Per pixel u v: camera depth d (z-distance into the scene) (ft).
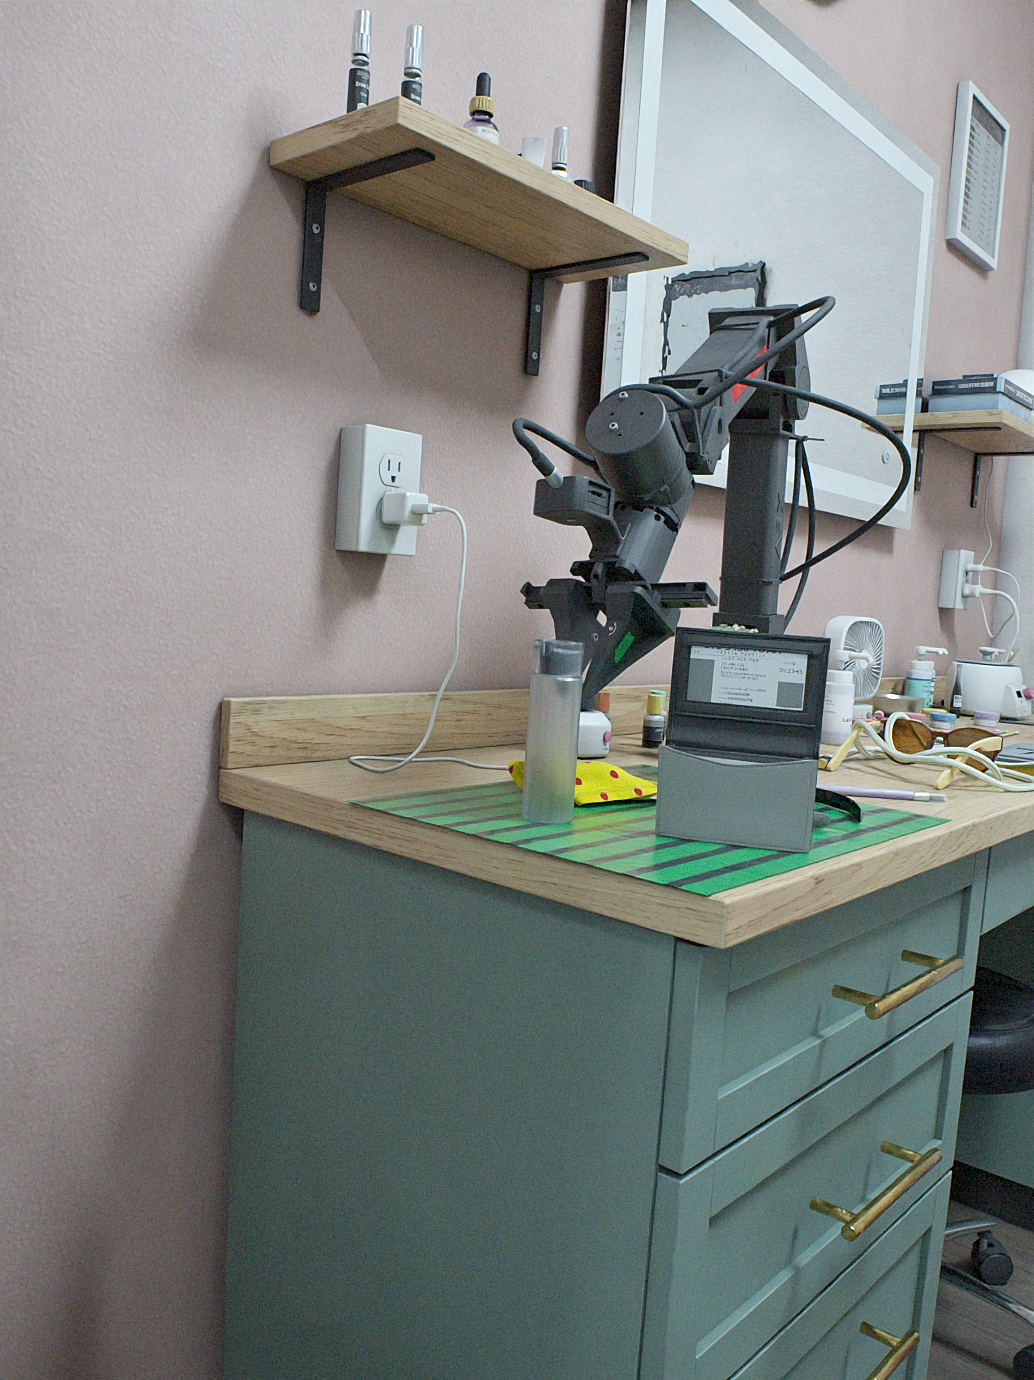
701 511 4.889
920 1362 3.519
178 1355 3.251
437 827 2.574
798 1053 2.553
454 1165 2.607
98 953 2.927
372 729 3.504
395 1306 2.756
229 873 3.216
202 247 2.934
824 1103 2.696
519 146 3.792
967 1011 3.452
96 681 2.843
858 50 5.548
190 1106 3.196
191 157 2.879
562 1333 2.402
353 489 3.314
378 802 2.770
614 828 2.646
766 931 2.206
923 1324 3.493
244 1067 3.151
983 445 6.967
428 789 3.018
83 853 2.865
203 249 2.937
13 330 2.587
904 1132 3.222
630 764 3.730
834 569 5.926
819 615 5.850
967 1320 5.020
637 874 2.213
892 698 6.045
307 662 3.349
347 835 2.781
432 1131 2.653
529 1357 2.466
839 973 2.739
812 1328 2.806
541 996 2.421
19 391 2.614
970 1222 5.255
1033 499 7.721
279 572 3.237
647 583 2.696
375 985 2.775
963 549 7.332
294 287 3.167
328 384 3.296
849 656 4.662
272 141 3.033
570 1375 2.389
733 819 2.542
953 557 7.017
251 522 3.146
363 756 3.448
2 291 2.558
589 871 2.286
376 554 3.508
